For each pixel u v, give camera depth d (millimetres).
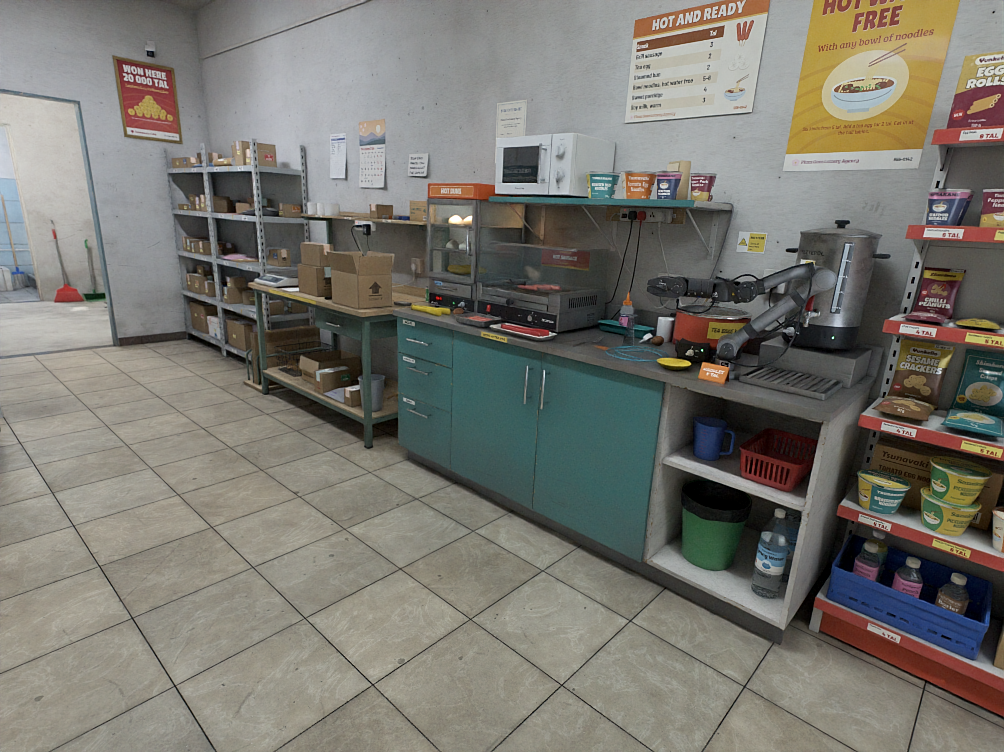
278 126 4554
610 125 2576
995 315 1767
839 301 1857
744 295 1833
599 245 2726
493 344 2503
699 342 2058
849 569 2110
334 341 4482
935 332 1655
